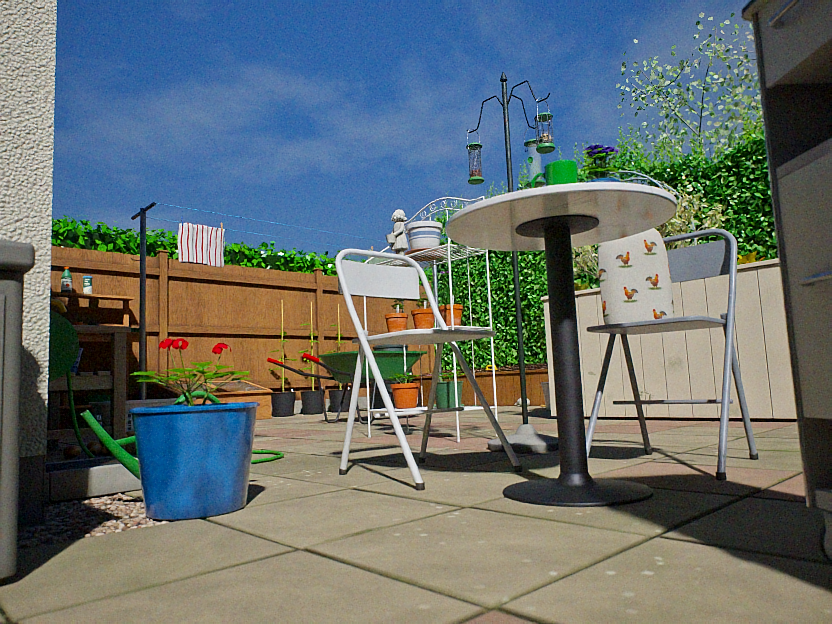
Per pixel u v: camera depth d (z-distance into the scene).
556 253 1.589
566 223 1.572
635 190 1.354
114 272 6.071
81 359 5.780
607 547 1.040
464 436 3.305
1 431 0.979
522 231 1.647
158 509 1.429
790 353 0.916
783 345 3.321
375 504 1.514
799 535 1.062
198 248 5.016
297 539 1.196
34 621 0.809
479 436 3.267
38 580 0.993
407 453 1.728
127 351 5.959
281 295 7.350
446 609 0.791
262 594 0.879
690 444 2.481
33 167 1.543
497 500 1.490
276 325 7.256
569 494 1.445
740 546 1.011
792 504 1.307
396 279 2.280
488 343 8.308
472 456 2.402
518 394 6.840
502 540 1.115
